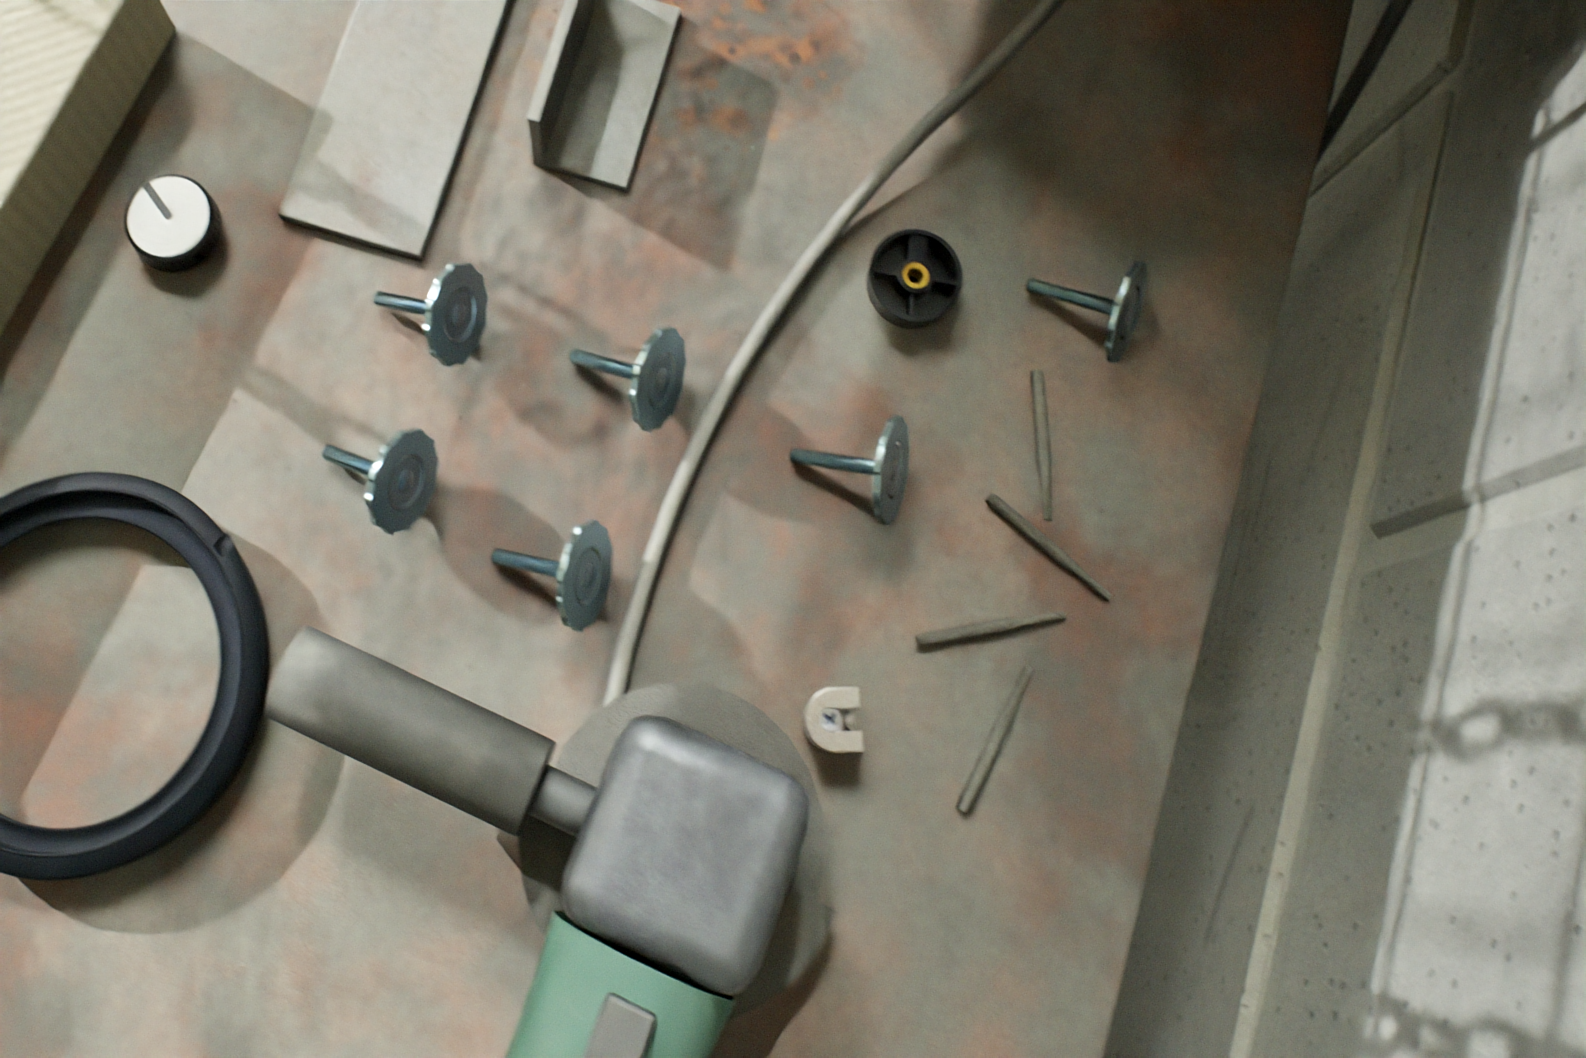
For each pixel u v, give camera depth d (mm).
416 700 442
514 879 488
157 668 508
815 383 535
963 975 478
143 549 520
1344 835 449
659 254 550
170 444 531
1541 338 430
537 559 503
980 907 484
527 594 514
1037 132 563
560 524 521
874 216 554
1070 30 576
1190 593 513
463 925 484
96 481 510
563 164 555
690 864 410
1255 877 494
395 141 557
